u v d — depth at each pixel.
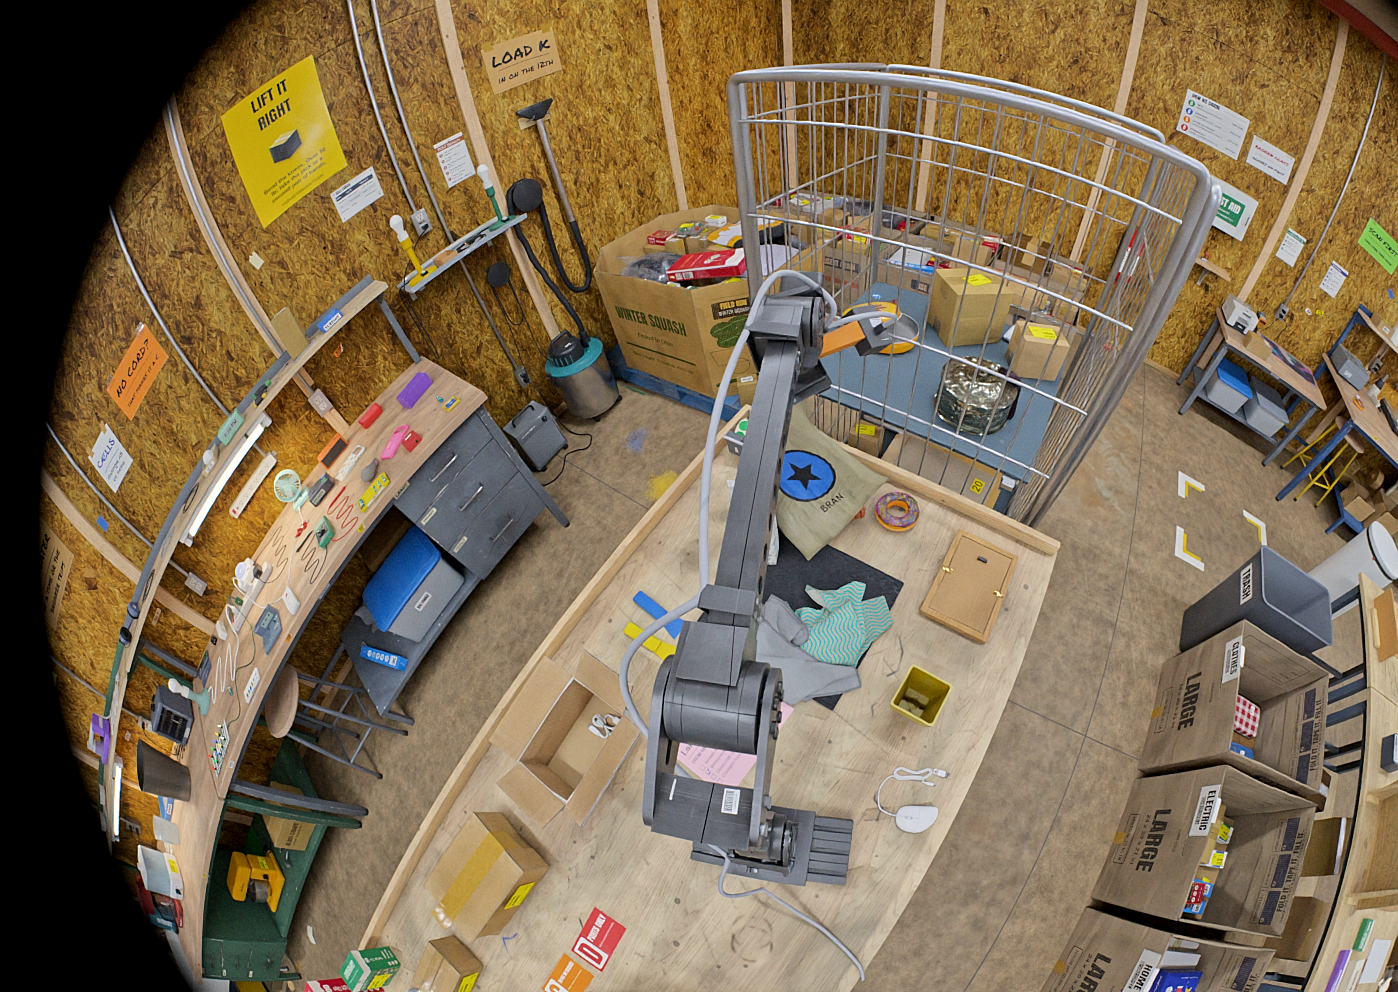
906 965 1.111
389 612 1.327
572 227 1.881
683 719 0.276
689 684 0.284
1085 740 1.521
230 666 0.694
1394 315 1.126
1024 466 0.937
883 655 0.891
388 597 1.362
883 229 2.677
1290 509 2.106
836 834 0.677
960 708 0.829
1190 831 0.925
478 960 0.494
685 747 0.792
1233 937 0.810
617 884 0.641
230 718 0.595
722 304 1.859
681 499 1.097
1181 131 1.458
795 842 0.648
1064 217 2.385
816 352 0.540
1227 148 1.342
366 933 0.418
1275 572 1.319
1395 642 0.751
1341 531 2.003
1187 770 1.209
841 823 0.688
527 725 0.687
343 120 0.584
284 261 0.710
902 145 2.534
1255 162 1.278
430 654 1.691
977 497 1.789
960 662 0.879
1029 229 2.597
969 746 0.788
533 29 0.971
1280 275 1.670
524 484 1.717
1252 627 1.185
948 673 0.867
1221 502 2.131
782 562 0.999
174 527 0.487
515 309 1.905
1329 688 1.451
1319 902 0.646
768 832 0.499
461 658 1.694
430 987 0.374
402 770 1.374
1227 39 0.776
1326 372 1.817
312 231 0.762
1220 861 1.052
